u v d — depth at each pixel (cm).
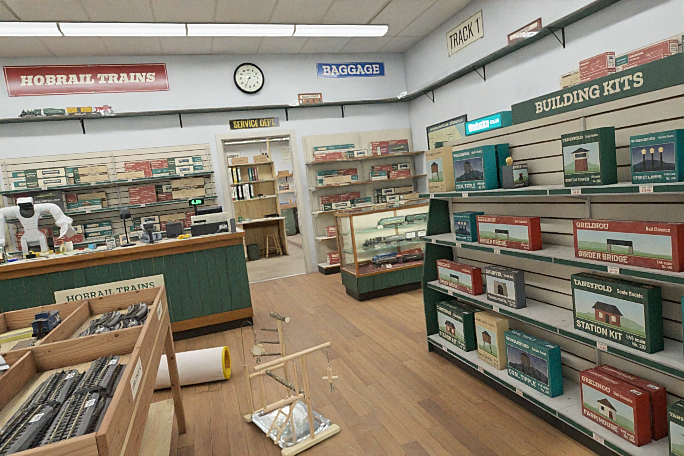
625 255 159.7
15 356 145.4
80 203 519.3
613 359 192.8
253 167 874.5
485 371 241.5
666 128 157.8
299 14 483.7
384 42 616.2
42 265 348.6
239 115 598.2
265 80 607.4
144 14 438.6
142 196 541.1
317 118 634.6
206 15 458.0
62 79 527.3
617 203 181.1
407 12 514.7
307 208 636.5
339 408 241.1
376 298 459.5
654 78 159.4
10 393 127.5
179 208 577.5
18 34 433.1
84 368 147.0
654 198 165.5
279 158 1260.2
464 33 526.2
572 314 204.9
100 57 539.7
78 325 200.4
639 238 153.6
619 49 346.3
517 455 184.7
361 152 634.0
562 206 207.8
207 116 584.5
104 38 486.9
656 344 156.3
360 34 549.1
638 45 331.7
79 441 82.4
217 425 238.2
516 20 444.9
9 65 509.5
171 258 385.4
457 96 558.0
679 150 138.0
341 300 468.0
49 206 436.8
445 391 246.2
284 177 1267.8
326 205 620.5
